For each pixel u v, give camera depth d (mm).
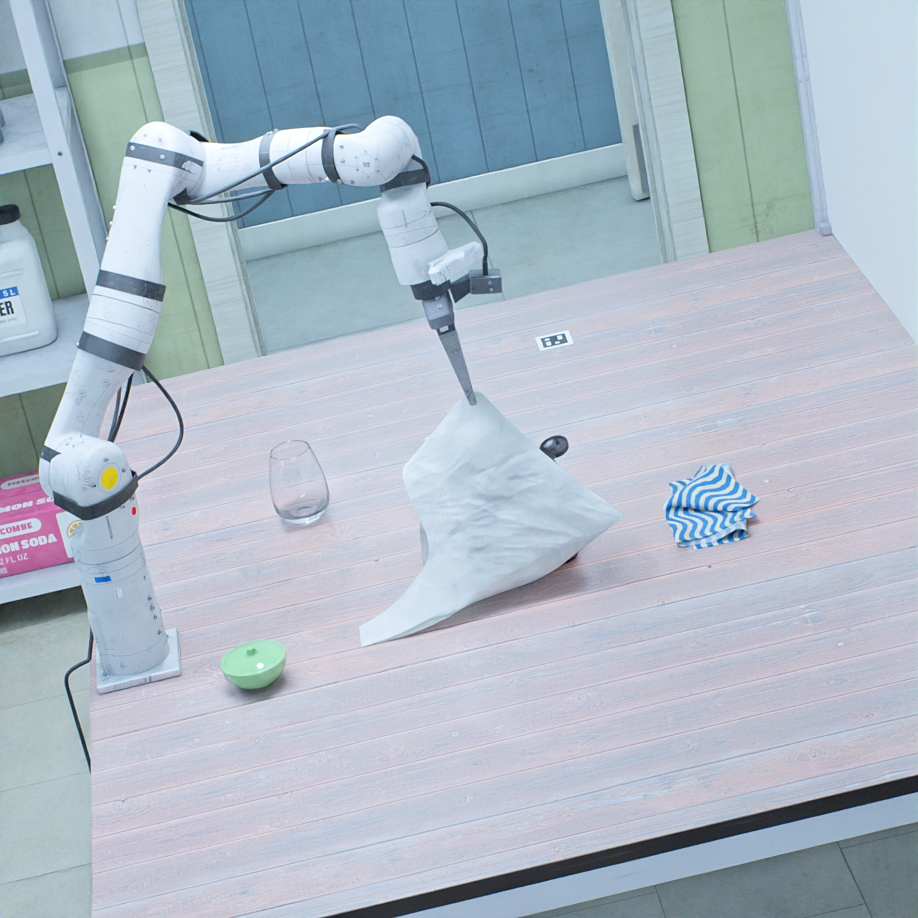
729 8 5372
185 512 3946
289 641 3535
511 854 2997
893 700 3129
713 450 3797
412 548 3705
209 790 3241
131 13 5223
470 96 6900
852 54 3970
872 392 3865
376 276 6734
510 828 3044
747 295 4262
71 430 3436
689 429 3872
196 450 4135
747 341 4106
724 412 3900
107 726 3426
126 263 3406
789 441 3777
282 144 3363
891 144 3849
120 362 3407
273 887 3029
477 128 6939
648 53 5380
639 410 3960
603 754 3145
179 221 5418
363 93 6860
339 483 3934
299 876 3039
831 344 4038
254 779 3244
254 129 6864
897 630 3267
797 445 3761
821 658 3243
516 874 2971
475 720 3268
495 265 6647
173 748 3346
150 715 3431
